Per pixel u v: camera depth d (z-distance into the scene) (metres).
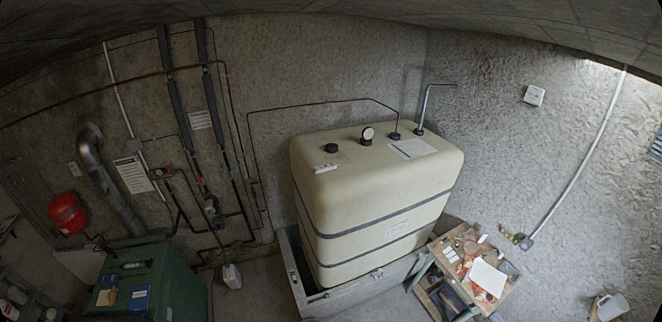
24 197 0.652
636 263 0.301
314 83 1.350
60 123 0.699
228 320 1.427
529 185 0.942
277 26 1.070
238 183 1.500
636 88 0.311
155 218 1.340
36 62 0.383
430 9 0.746
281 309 1.585
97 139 0.873
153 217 1.327
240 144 1.288
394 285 1.776
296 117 1.427
